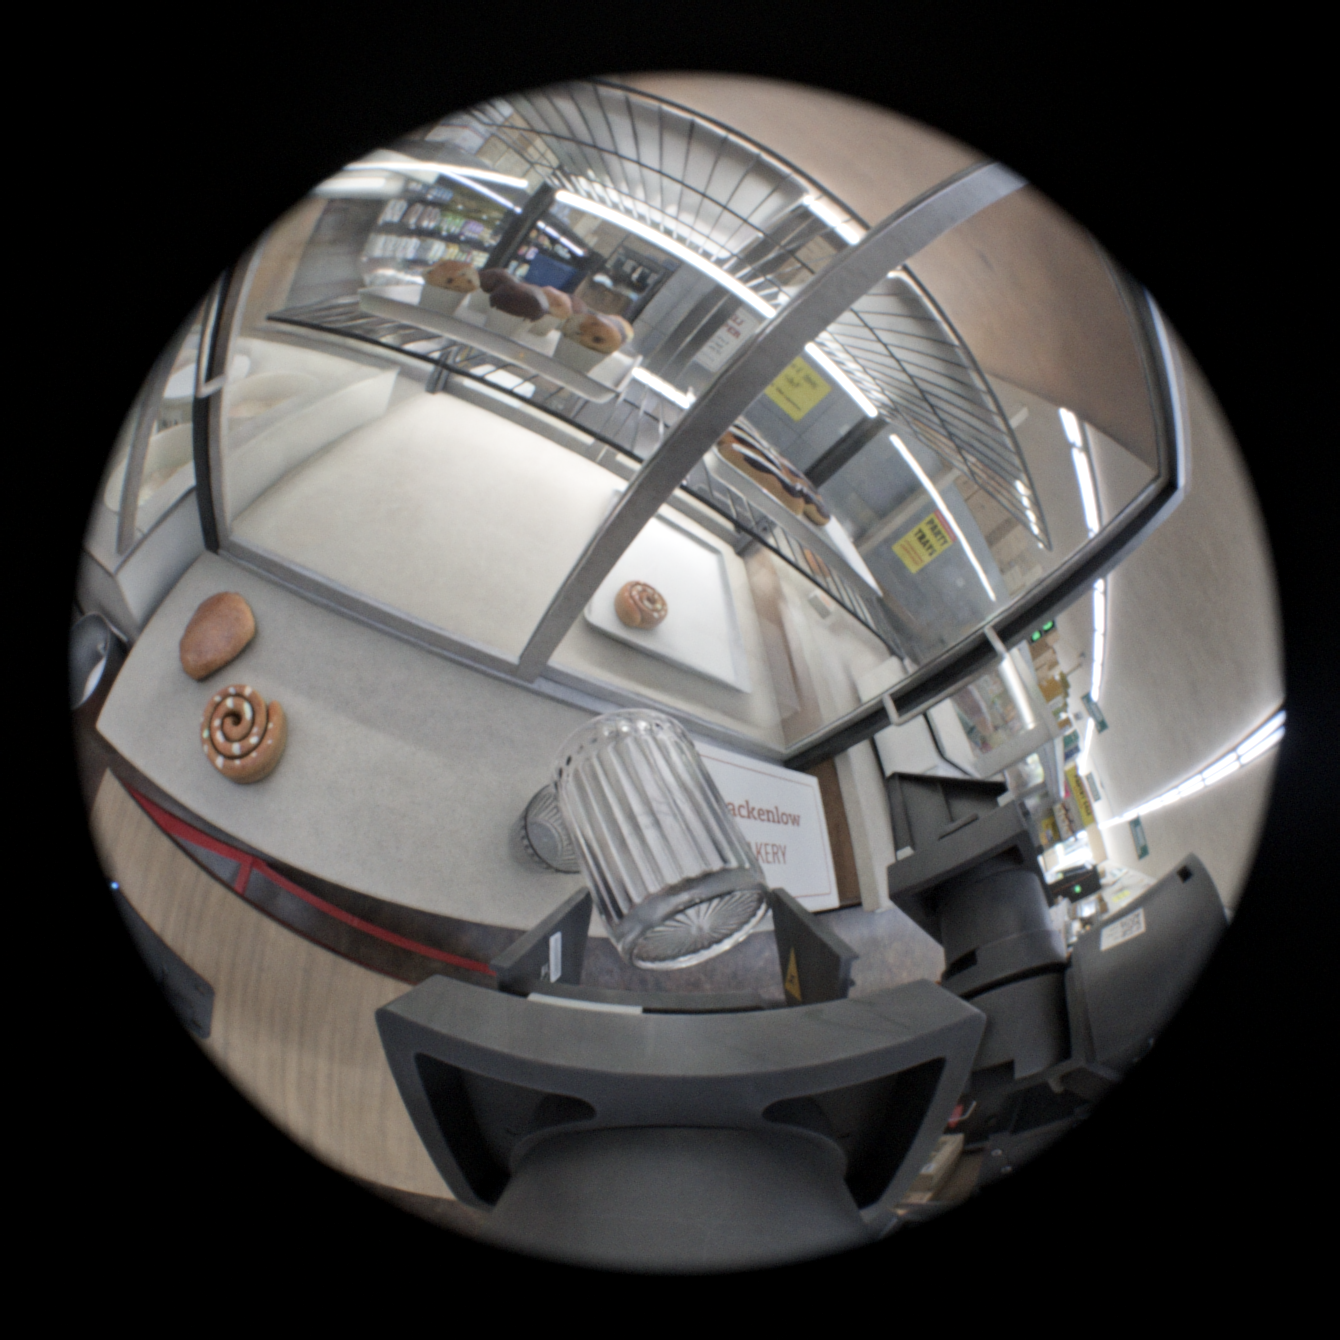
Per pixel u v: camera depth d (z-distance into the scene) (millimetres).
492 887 302
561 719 457
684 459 244
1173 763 1819
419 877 263
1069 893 5444
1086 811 2827
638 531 290
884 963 1625
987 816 126
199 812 133
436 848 289
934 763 555
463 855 302
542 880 336
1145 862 3133
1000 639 401
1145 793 3000
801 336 170
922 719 610
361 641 334
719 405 212
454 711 374
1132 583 1874
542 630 371
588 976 891
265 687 234
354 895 637
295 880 541
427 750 333
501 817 347
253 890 434
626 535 292
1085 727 6914
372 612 333
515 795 370
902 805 199
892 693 509
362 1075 126
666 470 250
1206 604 761
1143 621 1920
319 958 182
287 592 285
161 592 145
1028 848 107
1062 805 3009
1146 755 2752
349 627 330
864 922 1724
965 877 129
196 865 125
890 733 652
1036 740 685
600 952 960
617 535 292
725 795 443
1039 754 734
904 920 1961
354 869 227
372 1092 118
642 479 255
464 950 742
